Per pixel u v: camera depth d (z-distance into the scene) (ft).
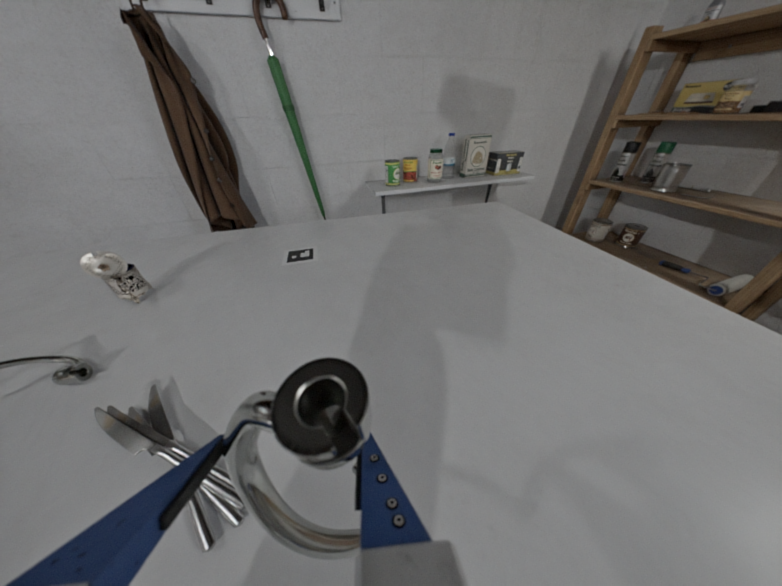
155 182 3.540
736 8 3.524
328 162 4.030
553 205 5.945
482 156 4.253
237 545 0.697
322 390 0.249
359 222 2.772
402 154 4.288
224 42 2.976
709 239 4.202
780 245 3.550
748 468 0.812
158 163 3.431
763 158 3.548
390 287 1.715
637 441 0.886
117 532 0.198
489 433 0.921
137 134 3.210
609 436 0.902
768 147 3.495
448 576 0.166
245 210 3.700
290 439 0.194
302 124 3.646
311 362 0.242
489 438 0.907
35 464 0.877
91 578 0.167
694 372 1.108
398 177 3.954
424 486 0.796
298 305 1.578
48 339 1.387
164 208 3.745
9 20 2.484
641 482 0.789
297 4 2.929
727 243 4.020
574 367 1.146
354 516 0.741
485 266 1.913
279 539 0.332
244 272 1.936
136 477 0.837
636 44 4.372
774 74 3.343
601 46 4.225
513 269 1.866
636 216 5.121
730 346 1.221
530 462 0.842
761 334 1.279
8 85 2.703
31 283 1.885
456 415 0.979
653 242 4.931
